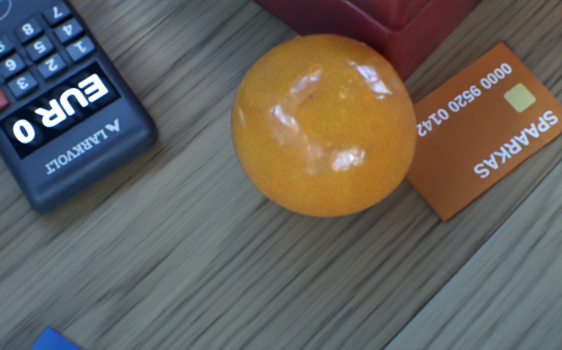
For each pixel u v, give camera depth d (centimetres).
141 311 41.8
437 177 43.7
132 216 43.5
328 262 42.5
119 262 42.7
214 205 43.7
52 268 42.6
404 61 43.3
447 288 41.9
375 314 41.5
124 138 42.9
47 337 41.1
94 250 42.9
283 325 41.4
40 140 42.8
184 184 44.1
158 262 42.6
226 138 45.0
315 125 37.1
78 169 42.4
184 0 48.1
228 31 47.3
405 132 38.6
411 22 40.5
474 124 44.8
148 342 41.2
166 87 46.1
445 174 43.8
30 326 41.6
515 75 45.8
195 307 41.8
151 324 41.5
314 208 39.3
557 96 45.6
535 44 46.7
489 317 41.3
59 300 42.0
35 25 45.0
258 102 38.2
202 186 44.0
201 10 47.8
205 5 47.9
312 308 41.7
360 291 41.9
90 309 41.8
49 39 44.6
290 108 37.4
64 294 42.1
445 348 40.9
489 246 42.6
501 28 47.1
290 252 42.7
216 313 41.7
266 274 42.3
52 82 44.1
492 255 42.5
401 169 39.1
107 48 47.0
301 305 41.7
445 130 44.7
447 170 43.9
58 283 42.3
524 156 44.1
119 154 43.0
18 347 41.2
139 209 43.6
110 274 42.5
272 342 41.1
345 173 37.7
